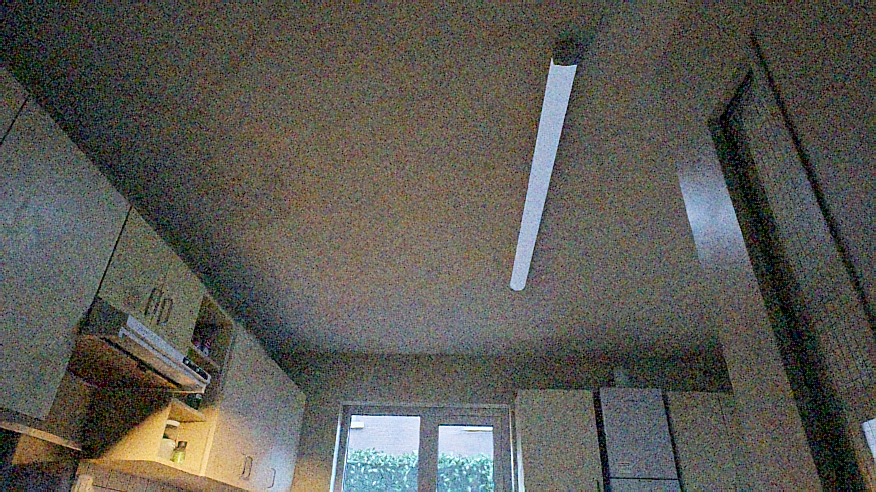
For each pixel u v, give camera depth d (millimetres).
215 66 1663
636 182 2097
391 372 3855
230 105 1805
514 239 2492
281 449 3234
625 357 3836
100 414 2010
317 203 2288
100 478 2082
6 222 1270
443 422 3780
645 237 2442
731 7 768
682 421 3291
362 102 1774
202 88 1743
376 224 2417
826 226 560
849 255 532
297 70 1666
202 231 2516
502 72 1648
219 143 1973
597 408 3476
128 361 1747
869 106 509
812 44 592
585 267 2703
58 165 1433
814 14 589
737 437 3230
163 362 1769
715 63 813
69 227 1474
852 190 529
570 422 3315
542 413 3350
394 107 1790
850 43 534
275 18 1508
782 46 646
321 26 1526
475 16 1482
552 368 3822
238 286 3019
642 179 2079
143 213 2354
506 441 3692
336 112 1818
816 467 572
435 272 2800
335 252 2650
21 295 1314
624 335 3475
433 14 1481
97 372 1866
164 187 2222
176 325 2032
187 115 1852
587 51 1572
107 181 1631
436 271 2790
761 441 680
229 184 2190
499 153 1974
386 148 1969
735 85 770
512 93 1720
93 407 2025
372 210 2321
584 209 2266
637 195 2169
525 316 3259
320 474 3519
